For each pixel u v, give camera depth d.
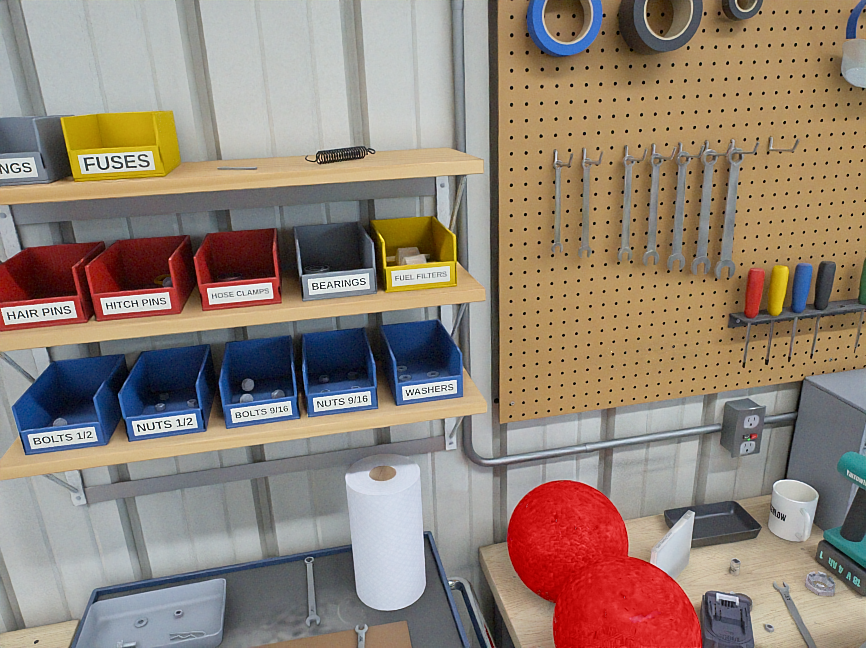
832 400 1.280
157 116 0.801
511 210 1.093
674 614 0.906
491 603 1.399
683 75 1.081
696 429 1.343
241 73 0.959
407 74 1.010
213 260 1.007
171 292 0.855
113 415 0.943
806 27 1.101
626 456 1.348
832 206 1.229
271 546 1.255
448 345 1.052
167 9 0.912
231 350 1.059
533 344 1.186
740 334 1.279
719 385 1.309
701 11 0.992
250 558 1.232
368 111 1.015
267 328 1.093
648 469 1.372
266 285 0.880
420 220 1.057
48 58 0.900
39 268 0.955
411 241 1.065
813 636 1.093
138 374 0.986
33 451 0.886
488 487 1.298
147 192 0.787
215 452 1.148
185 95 0.952
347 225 1.035
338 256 1.047
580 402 1.250
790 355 1.279
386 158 0.919
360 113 1.031
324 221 1.057
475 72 1.031
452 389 0.994
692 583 1.217
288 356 1.085
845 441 1.259
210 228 1.021
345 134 1.019
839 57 1.132
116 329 0.832
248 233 1.005
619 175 1.115
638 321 1.218
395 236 1.057
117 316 0.852
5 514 1.100
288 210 1.038
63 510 1.120
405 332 1.116
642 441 1.318
